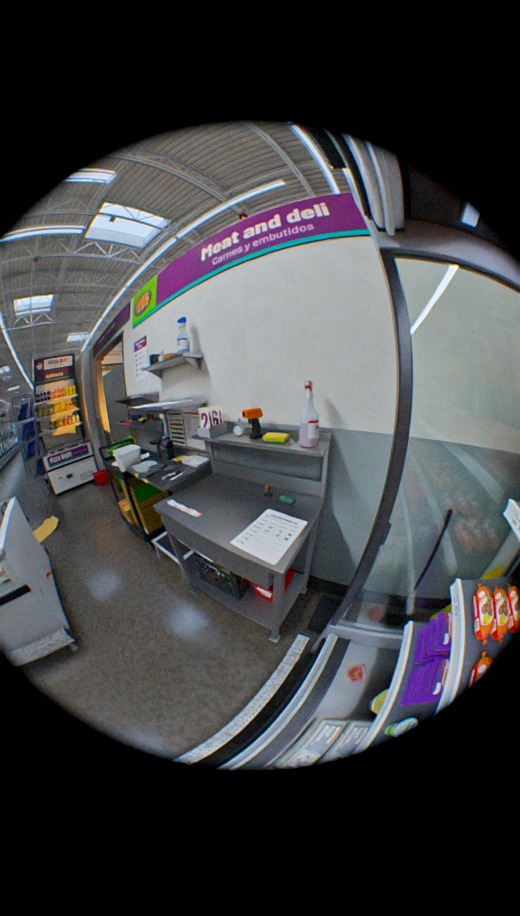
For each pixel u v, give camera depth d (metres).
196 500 0.991
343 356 0.737
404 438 0.302
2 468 3.592
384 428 0.723
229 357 1.057
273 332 0.874
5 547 0.345
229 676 0.563
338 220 0.450
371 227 0.174
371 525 0.855
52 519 1.702
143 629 0.802
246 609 0.922
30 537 0.806
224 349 1.059
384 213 0.105
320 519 1.020
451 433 0.542
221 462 1.274
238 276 0.859
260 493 1.038
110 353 3.079
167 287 1.156
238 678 0.551
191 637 0.818
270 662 0.657
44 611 0.391
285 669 0.509
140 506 1.487
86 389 2.811
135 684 0.364
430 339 0.495
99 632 0.645
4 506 0.654
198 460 1.394
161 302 1.234
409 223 0.115
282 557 0.602
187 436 1.456
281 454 1.050
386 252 0.192
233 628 0.911
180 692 0.404
